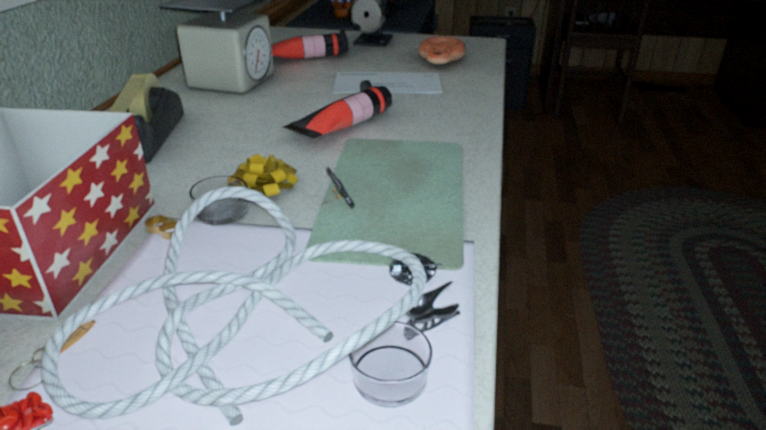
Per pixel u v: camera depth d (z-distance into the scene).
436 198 0.588
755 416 1.451
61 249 0.435
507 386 1.535
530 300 1.833
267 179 0.603
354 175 0.630
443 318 0.431
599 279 1.919
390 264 0.490
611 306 1.804
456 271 0.490
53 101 0.728
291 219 0.560
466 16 3.604
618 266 1.980
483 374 0.393
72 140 0.545
